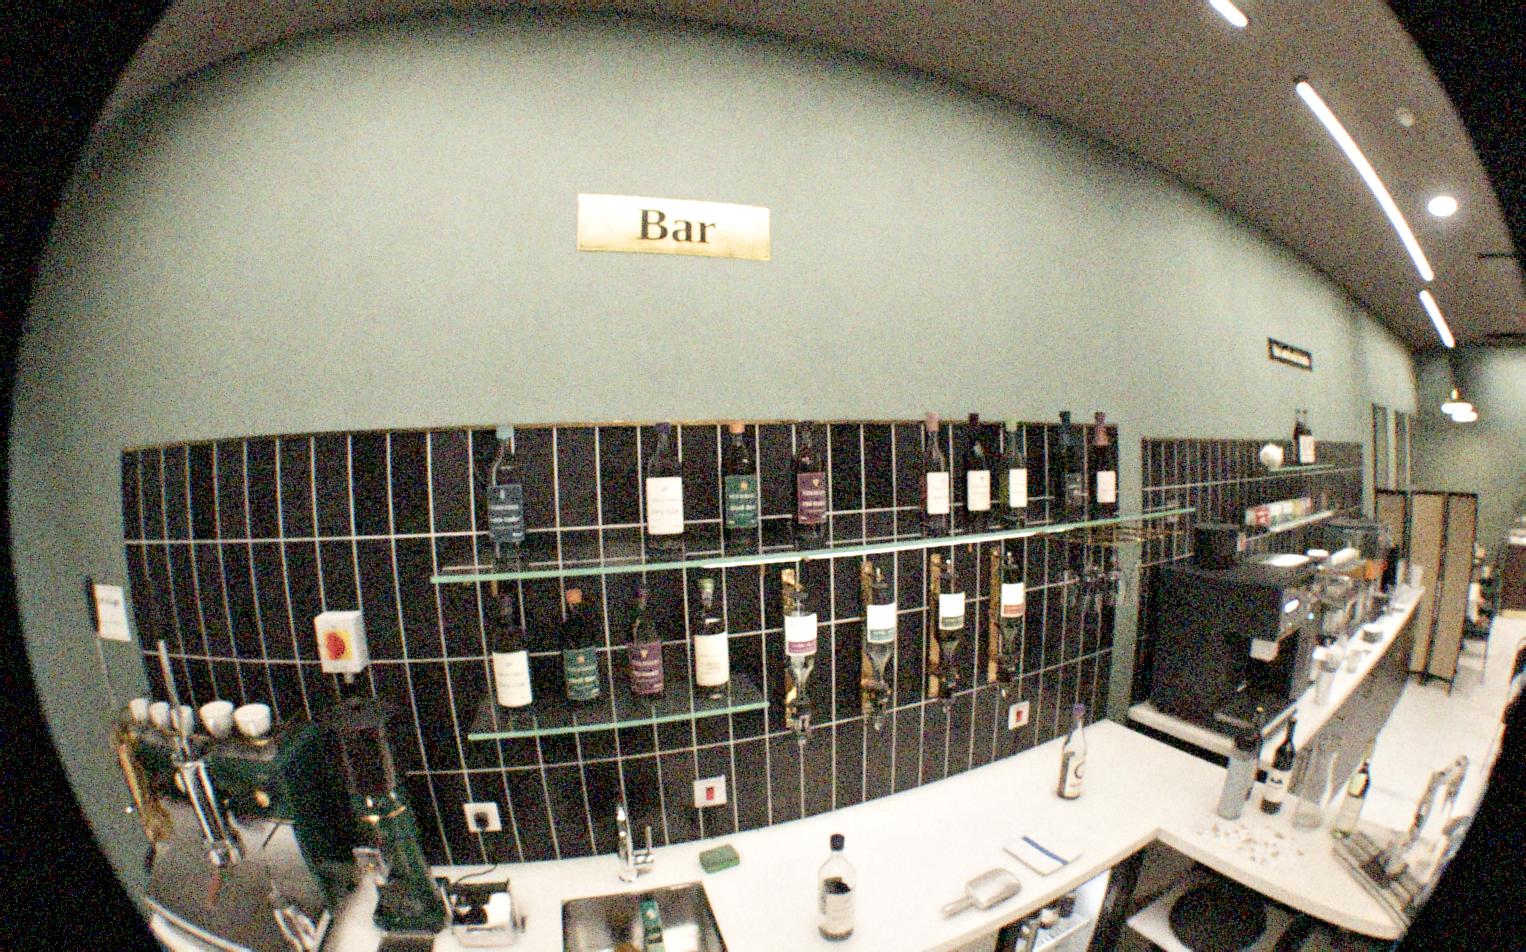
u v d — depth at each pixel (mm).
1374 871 605
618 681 1330
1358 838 769
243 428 1013
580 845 1293
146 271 853
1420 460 4314
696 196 1379
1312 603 1640
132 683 841
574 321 1288
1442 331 3261
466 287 1199
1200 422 2113
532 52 1213
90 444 793
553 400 1277
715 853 1305
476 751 1210
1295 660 1604
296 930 633
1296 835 957
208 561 971
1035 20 1284
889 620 1445
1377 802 1646
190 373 945
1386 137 1142
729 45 1394
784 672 1471
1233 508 2224
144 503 888
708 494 1400
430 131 1141
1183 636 1798
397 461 1151
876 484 1556
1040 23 1293
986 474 1476
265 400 1033
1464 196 1038
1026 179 1755
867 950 975
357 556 1119
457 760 1193
